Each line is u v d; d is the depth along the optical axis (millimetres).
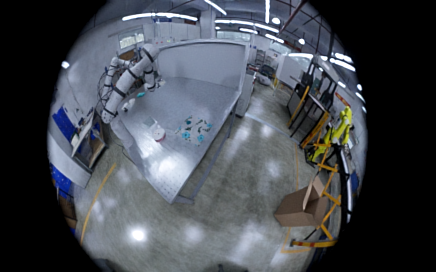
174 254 558
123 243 414
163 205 958
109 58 1234
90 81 926
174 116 708
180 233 760
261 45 4002
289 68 1860
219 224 850
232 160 1376
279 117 2092
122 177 1089
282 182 1096
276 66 4272
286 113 2269
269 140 1606
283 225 655
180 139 573
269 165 1297
